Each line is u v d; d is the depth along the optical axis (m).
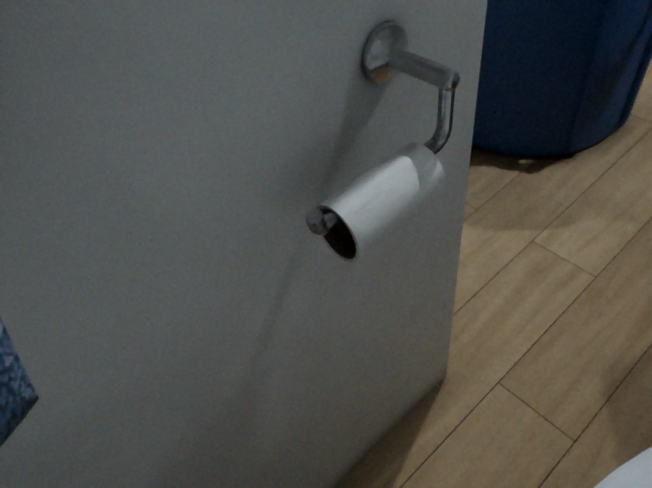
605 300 1.049
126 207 0.341
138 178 0.337
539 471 0.846
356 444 0.835
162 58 0.309
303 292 0.526
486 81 1.263
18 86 0.265
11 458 0.378
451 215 0.666
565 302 1.057
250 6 0.331
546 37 1.128
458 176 0.628
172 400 0.470
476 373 0.974
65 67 0.276
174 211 0.369
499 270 1.130
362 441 0.847
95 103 0.295
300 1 0.355
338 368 0.662
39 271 0.322
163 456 0.502
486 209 1.259
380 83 0.440
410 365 0.826
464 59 0.518
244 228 0.425
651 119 1.418
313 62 0.389
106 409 0.419
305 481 0.768
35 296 0.329
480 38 0.519
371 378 0.747
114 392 0.416
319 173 0.454
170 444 0.500
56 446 0.402
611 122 1.336
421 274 0.691
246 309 0.478
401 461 0.881
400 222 0.401
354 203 0.380
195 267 0.409
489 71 1.241
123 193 0.335
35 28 0.258
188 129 0.344
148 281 0.384
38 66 0.267
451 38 0.487
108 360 0.395
